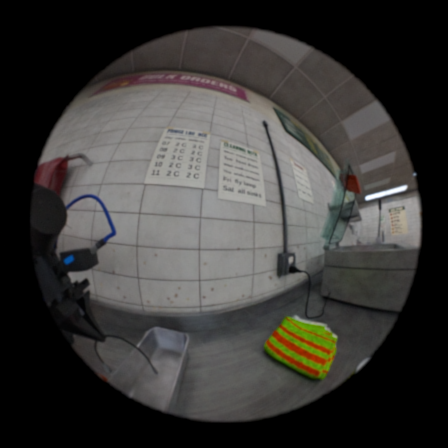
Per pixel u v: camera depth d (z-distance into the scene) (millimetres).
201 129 381
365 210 1719
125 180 258
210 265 329
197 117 383
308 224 551
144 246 266
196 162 352
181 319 249
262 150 491
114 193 240
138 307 223
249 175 425
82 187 178
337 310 224
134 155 272
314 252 553
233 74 526
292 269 377
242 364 133
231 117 462
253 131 500
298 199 539
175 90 360
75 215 162
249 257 379
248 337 234
